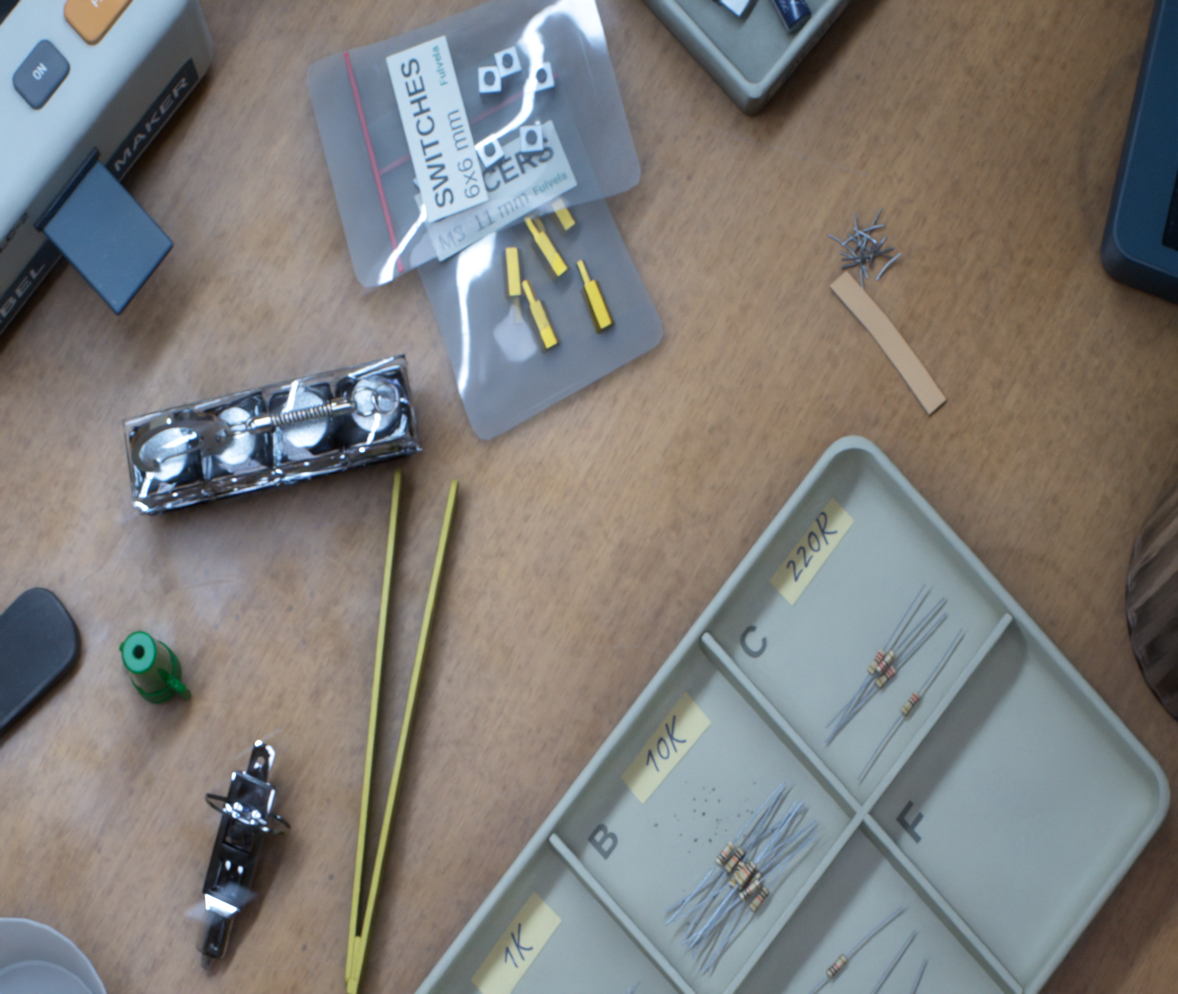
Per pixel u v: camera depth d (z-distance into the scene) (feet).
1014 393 2.466
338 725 2.450
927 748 2.437
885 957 2.427
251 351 2.466
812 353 2.468
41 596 2.424
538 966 2.426
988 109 2.480
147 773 2.447
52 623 2.422
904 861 2.386
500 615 2.455
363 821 2.409
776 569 2.443
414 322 2.468
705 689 2.439
